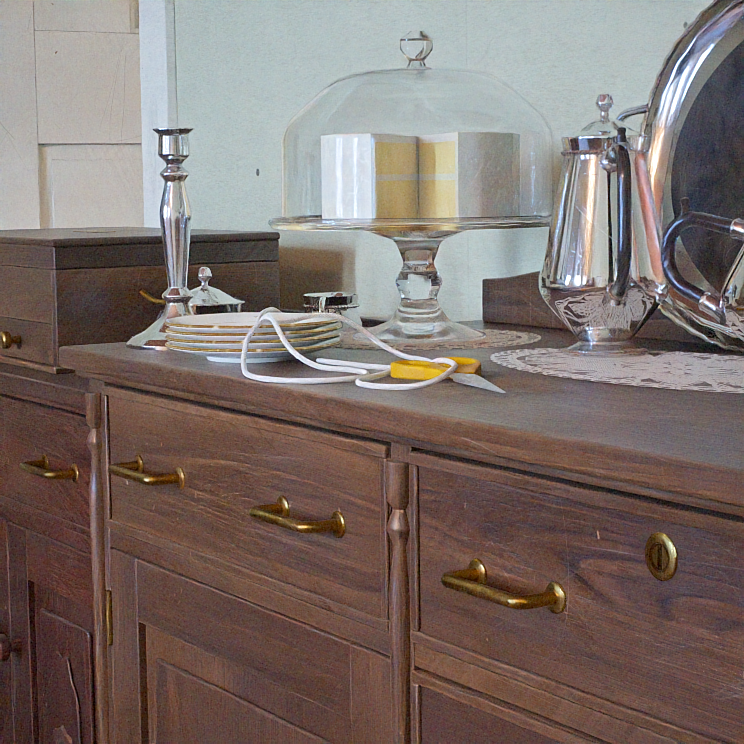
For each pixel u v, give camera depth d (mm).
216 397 1583
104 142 3740
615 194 1641
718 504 1071
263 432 1564
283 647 1560
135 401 1774
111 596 1863
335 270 2464
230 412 1615
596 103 1672
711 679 1104
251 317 1781
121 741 1866
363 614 1436
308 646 1523
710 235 1763
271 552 1566
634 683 1166
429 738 1374
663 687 1142
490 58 2135
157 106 2852
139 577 1802
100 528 1866
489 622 1298
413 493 1363
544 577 1239
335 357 1717
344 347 1801
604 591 1185
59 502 2152
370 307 2395
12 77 3631
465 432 1265
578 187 1651
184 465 1699
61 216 3711
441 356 1712
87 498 2080
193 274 2273
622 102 1941
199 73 2764
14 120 3640
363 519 1434
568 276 1647
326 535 1485
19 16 3628
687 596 1117
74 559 2125
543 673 1247
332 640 1489
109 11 3722
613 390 1423
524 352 1726
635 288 1638
